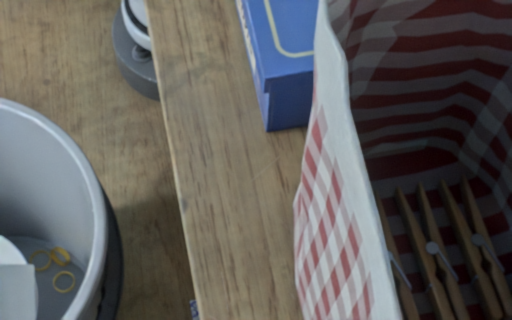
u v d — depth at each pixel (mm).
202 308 404
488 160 398
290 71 393
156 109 1031
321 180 308
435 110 387
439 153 428
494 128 380
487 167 404
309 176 322
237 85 458
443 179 417
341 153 266
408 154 428
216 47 469
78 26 1084
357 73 354
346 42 312
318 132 294
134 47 1012
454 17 327
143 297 928
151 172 994
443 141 419
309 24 405
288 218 424
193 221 424
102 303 743
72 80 1049
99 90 1043
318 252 335
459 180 423
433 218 407
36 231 933
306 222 355
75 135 1015
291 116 435
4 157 819
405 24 326
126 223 966
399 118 390
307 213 348
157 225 965
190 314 920
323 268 330
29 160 809
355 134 249
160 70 462
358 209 258
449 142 418
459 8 322
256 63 409
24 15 1091
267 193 430
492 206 416
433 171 428
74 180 767
